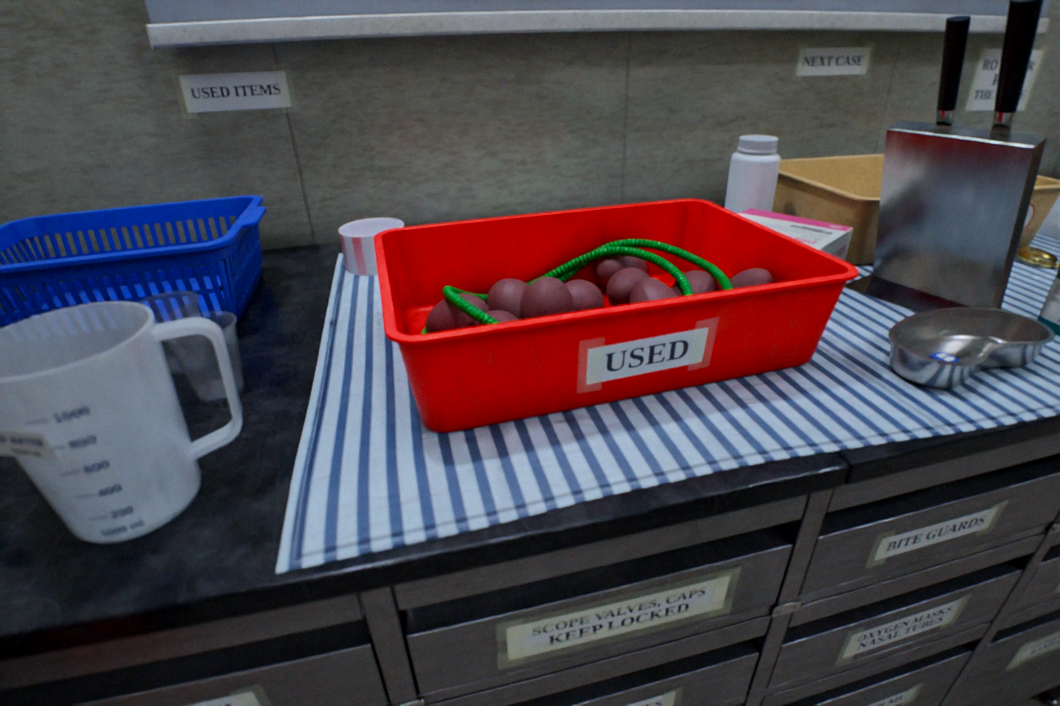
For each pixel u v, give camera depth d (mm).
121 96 843
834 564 566
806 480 454
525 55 959
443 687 502
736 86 1074
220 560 388
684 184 1146
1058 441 568
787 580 556
